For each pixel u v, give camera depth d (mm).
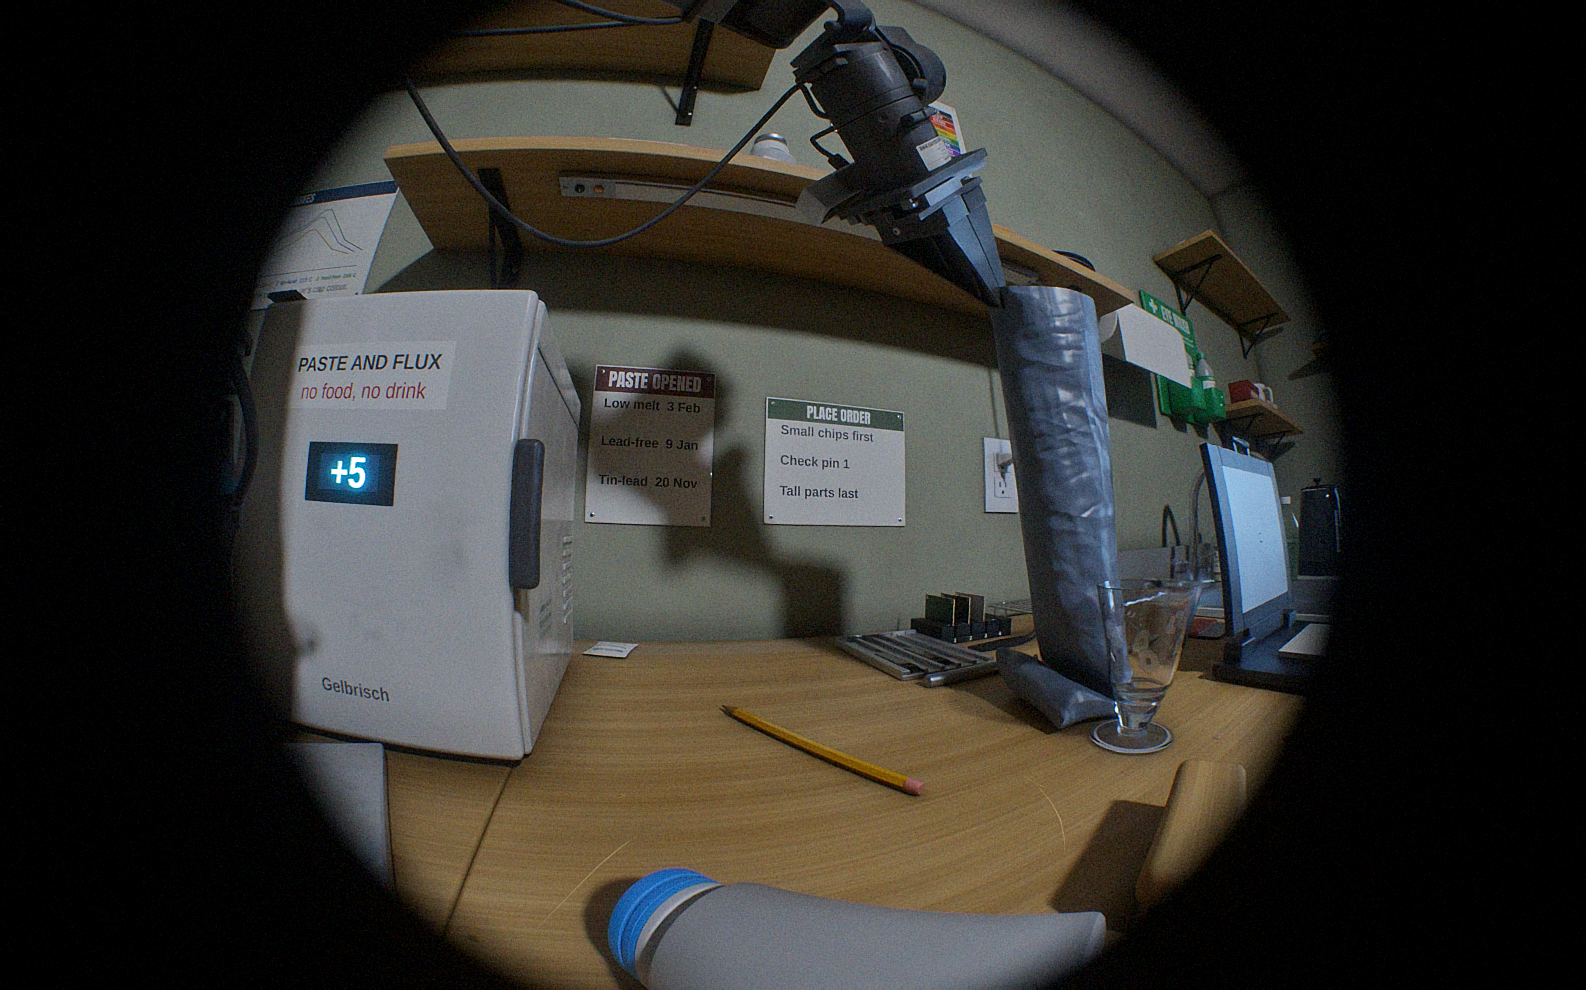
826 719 314
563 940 93
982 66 873
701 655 486
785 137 668
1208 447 316
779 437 619
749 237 547
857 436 651
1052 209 856
